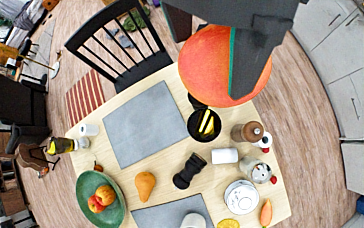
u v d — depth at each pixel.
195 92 0.129
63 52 1.479
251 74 0.080
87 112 1.348
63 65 1.458
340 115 0.901
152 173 0.474
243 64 0.067
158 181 0.471
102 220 0.463
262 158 0.430
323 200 1.016
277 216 0.416
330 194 1.004
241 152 0.439
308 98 1.069
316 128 1.054
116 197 0.485
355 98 0.652
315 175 1.045
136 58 1.287
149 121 0.472
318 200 1.027
